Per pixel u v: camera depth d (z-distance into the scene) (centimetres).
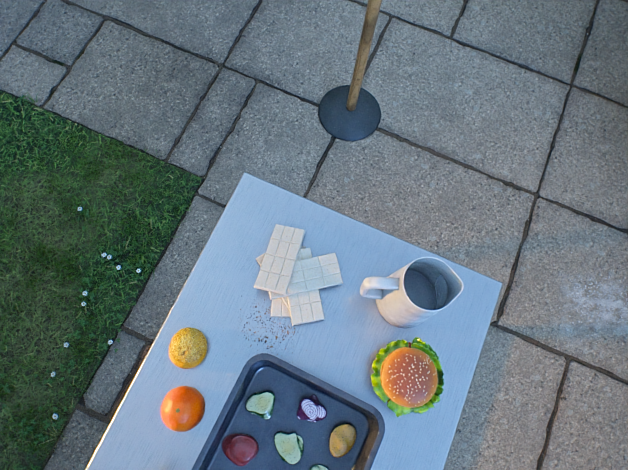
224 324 92.4
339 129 202.2
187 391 86.0
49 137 197.6
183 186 193.8
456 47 220.1
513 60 219.4
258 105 206.6
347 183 197.6
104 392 169.7
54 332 174.7
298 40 217.5
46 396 168.2
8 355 171.7
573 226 196.3
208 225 189.6
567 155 206.0
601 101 214.8
